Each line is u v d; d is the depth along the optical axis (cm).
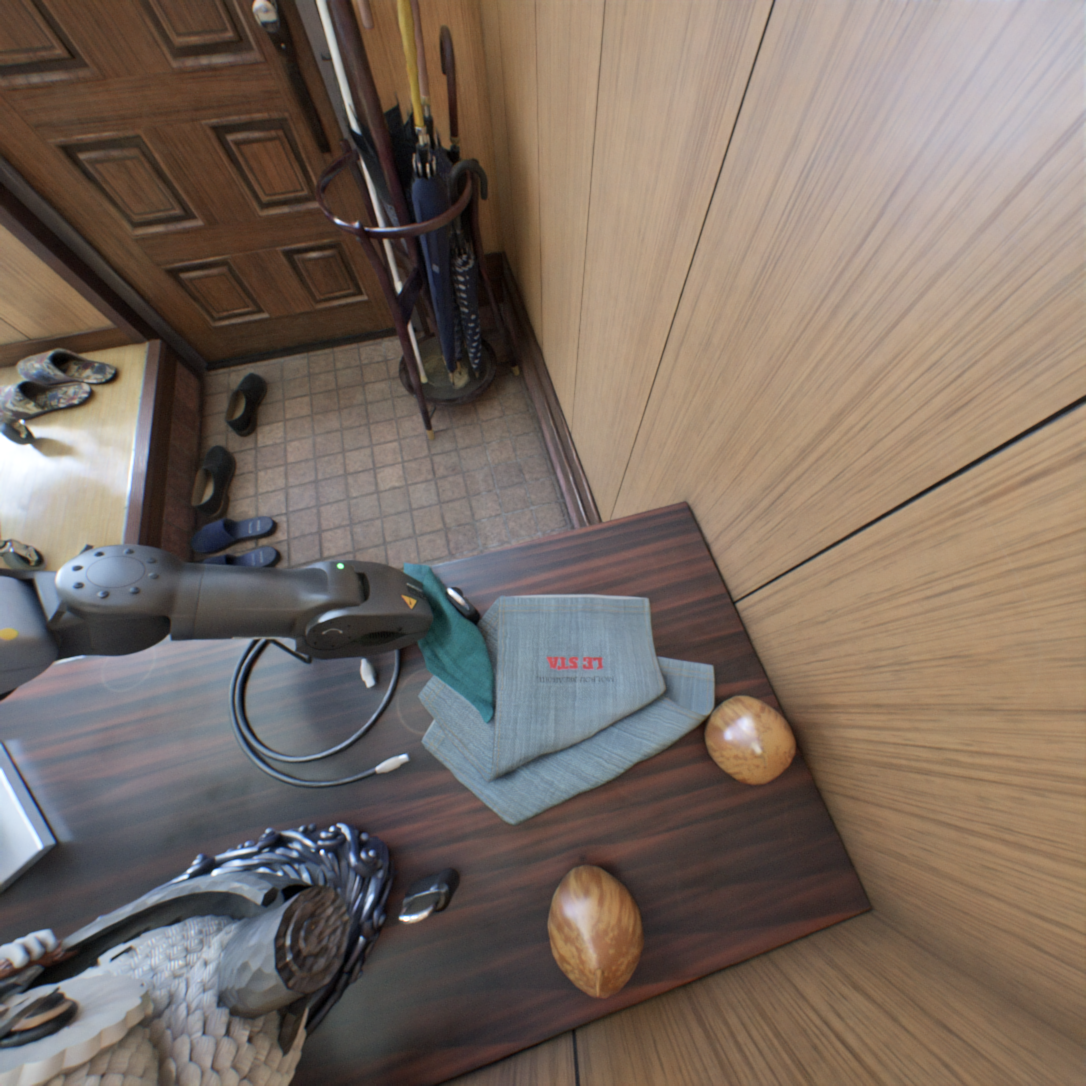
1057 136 17.1
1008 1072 24.4
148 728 46.3
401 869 41.6
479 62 108.3
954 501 24.4
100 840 42.3
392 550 140.4
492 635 50.0
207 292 146.2
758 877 41.7
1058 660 21.5
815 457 33.9
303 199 131.1
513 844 42.5
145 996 22.6
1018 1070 24.4
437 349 164.3
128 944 27.1
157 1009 23.7
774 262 32.9
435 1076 36.0
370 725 46.1
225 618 34.6
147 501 123.4
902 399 25.9
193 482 147.9
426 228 98.4
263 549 136.5
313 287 154.1
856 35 23.3
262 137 115.4
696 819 43.6
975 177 19.9
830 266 28.3
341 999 37.8
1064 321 18.2
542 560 54.6
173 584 32.8
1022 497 21.2
